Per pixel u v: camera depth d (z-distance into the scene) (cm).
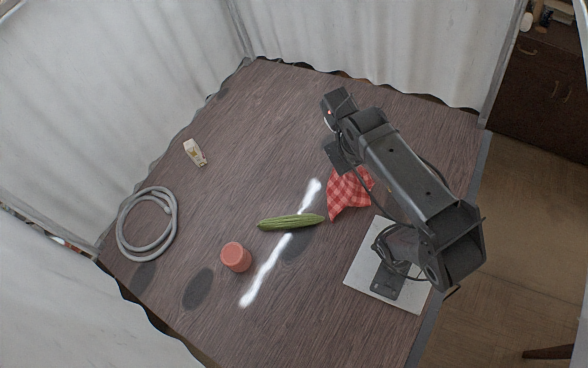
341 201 84.9
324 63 116.9
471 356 137.2
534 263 159.3
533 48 143.2
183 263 81.8
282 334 70.3
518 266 159.7
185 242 85.5
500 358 134.3
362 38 101.2
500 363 132.9
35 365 21.1
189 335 70.5
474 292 155.2
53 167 65.2
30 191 60.4
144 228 88.9
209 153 103.1
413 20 85.2
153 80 90.9
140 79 86.8
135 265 82.0
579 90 146.4
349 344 68.1
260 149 101.9
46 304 35.0
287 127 106.1
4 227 43.2
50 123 61.6
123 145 88.1
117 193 92.1
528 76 158.5
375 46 99.6
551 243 164.1
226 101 116.9
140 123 91.5
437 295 72.9
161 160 103.7
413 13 83.2
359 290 74.6
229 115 112.3
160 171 101.0
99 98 75.2
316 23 101.8
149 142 98.2
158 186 95.9
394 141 46.0
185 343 149.6
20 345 21.7
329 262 79.7
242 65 140.3
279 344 68.9
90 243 81.8
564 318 139.6
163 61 92.1
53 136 64.2
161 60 90.9
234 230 86.6
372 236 81.7
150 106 94.4
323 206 88.7
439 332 146.1
